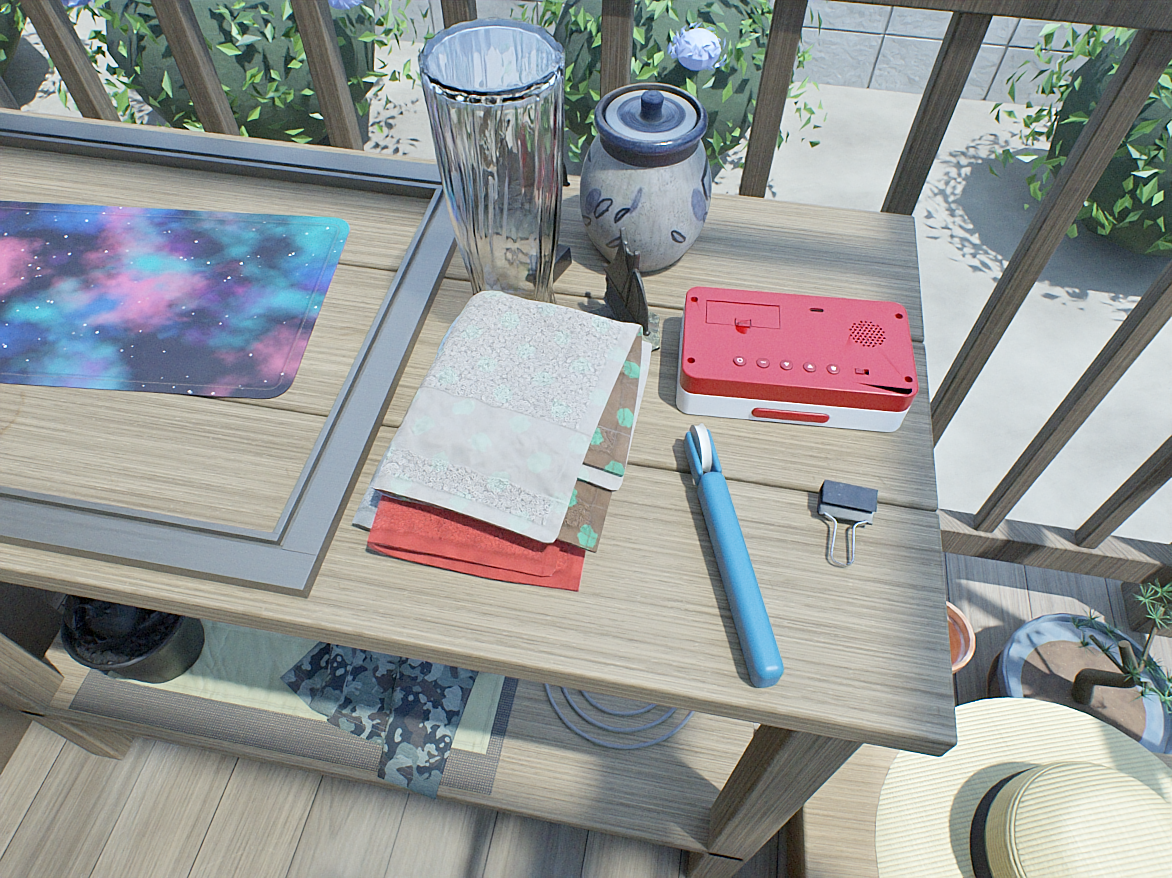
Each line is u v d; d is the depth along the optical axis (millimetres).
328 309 608
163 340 587
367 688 939
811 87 2888
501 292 523
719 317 548
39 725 1115
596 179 575
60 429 541
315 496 496
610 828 856
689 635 456
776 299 558
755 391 522
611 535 494
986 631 1199
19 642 1072
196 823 1042
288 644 972
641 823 859
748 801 657
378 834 1035
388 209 678
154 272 630
